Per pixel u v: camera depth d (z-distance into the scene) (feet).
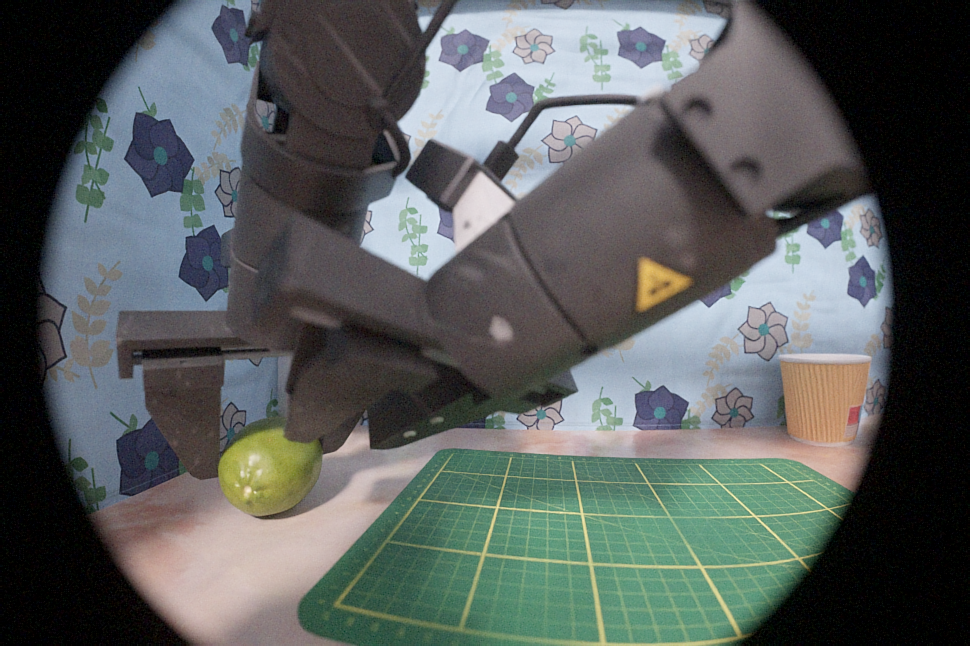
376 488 0.827
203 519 0.635
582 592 0.461
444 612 0.430
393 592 0.466
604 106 1.335
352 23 0.387
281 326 0.540
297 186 0.444
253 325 0.300
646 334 1.296
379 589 0.471
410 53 0.414
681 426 1.273
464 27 1.395
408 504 0.732
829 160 0.195
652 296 0.303
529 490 0.798
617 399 1.298
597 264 0.300
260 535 0.602
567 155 1.342
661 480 0.823
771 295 1.256
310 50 0.380
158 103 0.745
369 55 0.413
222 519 0.644
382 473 0.917
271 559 0.535
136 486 0.698
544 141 1.351
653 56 1.323
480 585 0.484
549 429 1.316
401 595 0.460
